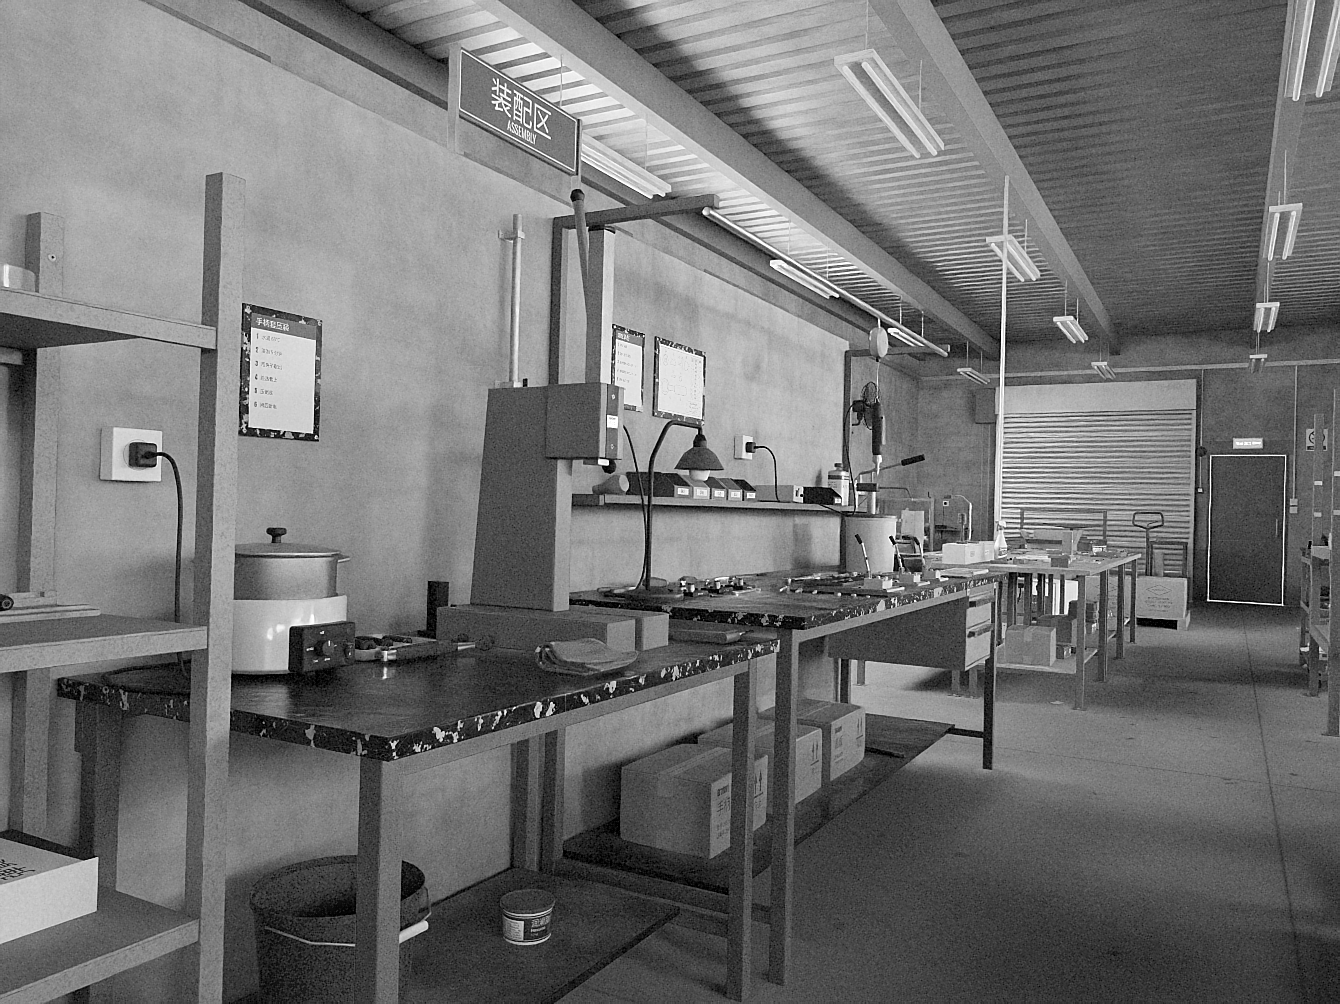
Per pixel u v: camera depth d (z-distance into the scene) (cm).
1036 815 364.8
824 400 443.8
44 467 148.2
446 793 232.1
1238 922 271.4
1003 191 743.0
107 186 159.7
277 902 172.4
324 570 164.0
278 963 156.5
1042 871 306.9
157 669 163.5
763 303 384.1
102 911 127.7
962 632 386.7
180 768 172.8
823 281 309.0
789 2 530.7
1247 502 1382.1
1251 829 354.6
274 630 156.3
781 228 958.7
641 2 534.6
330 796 202.0
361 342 207.0
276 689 148.8
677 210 245.6
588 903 228.2
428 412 224.6
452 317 231.0
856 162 770.4
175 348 170.5
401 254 216.5
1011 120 680.3
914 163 769.5
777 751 229.8
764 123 696.5
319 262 197.1
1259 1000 227.2
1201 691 643.8
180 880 173.2
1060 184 807.4
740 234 257.6
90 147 157.2
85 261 156.9
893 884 292.9
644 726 311.0
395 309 215.2
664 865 253.8
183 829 173.5
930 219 911.4
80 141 155.9
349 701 141.2
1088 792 397.5
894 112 493.8
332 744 124.6
